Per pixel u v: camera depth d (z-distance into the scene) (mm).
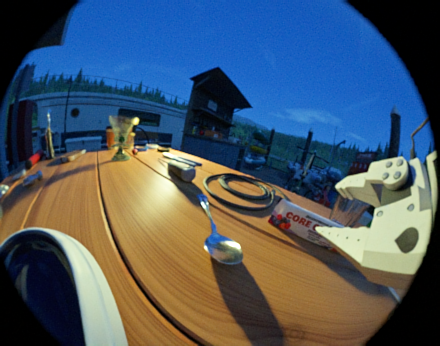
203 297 51
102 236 68
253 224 140
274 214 141
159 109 4064
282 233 127
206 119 2008
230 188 229
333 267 63
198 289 56
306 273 66
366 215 711
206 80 1498
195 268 73
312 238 105
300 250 100
